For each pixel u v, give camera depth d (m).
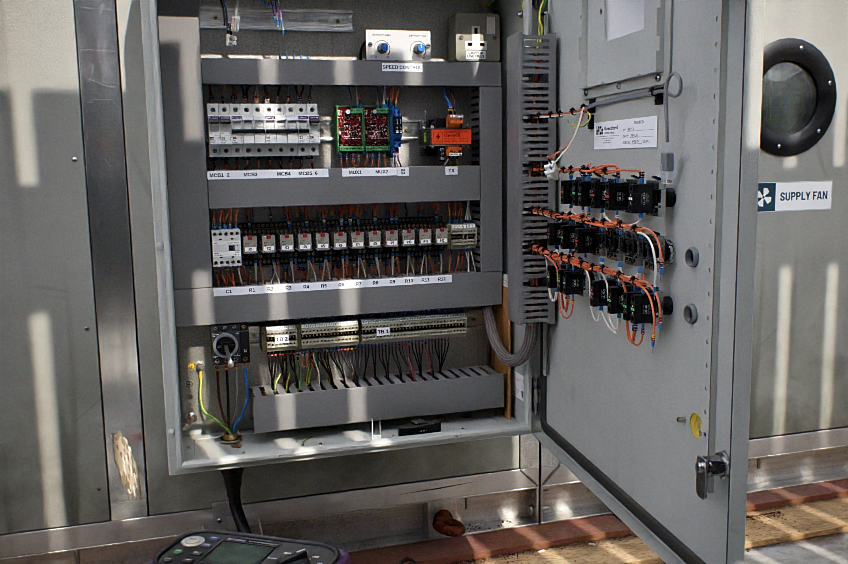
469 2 1.476
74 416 1.399
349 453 1.346
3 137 1.316
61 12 1.317
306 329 1.418
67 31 1.322
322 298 1.407
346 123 1.412
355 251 1.449
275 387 1.436
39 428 1.386
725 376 0.858
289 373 1.444
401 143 1.474
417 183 1.427
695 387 0.918
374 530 1.617
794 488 1.833
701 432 0.893
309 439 1.421
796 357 1.797
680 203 0.933
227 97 1.382
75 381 1.393
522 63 1.256
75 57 1.330
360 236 1.406
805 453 1.885
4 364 1.359
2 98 1.309
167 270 1.218
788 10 1.683
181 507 1.469
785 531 1.654
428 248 1.478
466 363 1.561
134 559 1.495
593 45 1.147
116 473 1.430
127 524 1.446
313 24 1.405
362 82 1.379
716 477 0.883
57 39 1.320
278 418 1.391
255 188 1.353
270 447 1.385
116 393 1.413
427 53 1.411
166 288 1.234
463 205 1.520
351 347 1.462
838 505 1.772
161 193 1.202
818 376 1.820
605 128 1.118
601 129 1.131
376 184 1.408
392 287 1.438
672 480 0.979
